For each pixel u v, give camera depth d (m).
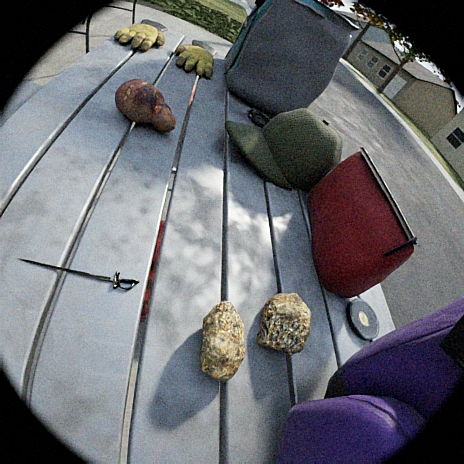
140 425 0.139
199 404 0.162
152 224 0.228
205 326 0.172
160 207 0.243
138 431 0.136
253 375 0.192
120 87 0.264
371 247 0.241
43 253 0.167
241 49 0.458
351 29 0.376
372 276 0.244
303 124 0.342
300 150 0.345
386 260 0.228
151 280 0.780
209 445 0.149
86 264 0.179
